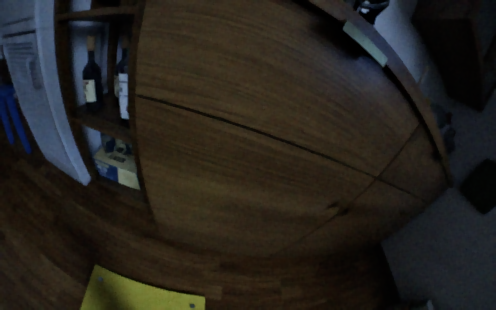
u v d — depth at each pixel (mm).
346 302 460
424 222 495
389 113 161
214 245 486
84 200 463
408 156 209
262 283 525
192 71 150
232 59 143
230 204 301
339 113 172
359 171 239
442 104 418
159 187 282
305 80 152
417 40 283
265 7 107
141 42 123
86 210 438
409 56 346
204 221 359
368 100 155
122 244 436
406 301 318
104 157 491
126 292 292
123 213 541
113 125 330
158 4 98
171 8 104
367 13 183
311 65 141
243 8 108
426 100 130
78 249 299
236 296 450
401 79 116
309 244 480
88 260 298
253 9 109
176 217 361
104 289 252
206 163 233
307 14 106
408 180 261
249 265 587
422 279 312
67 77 229
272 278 556
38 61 137
